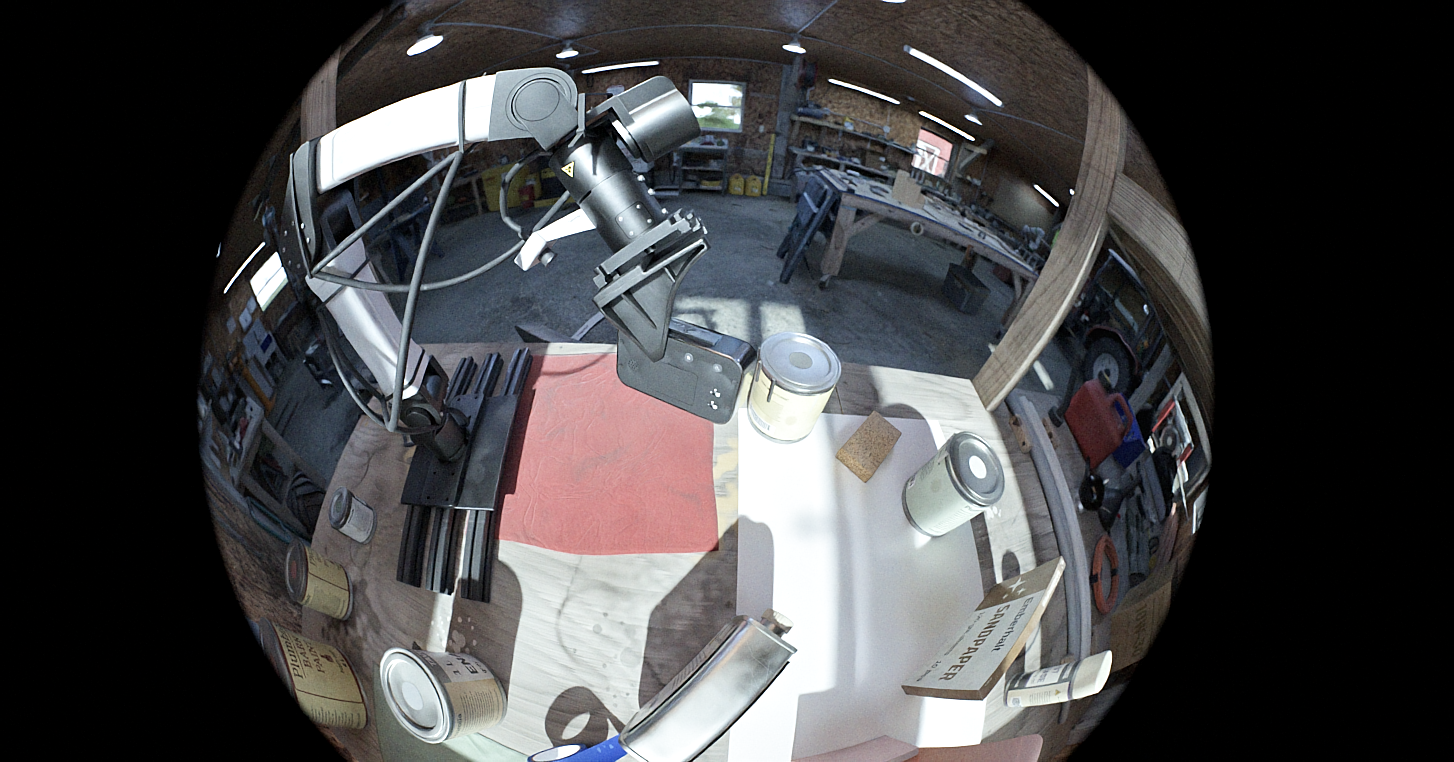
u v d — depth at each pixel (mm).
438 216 129
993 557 329
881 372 579
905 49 954
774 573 345
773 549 365
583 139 175
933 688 179
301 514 467
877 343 2238
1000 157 3064
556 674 246
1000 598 247
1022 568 304
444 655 184
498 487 359
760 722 223
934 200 2472
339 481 330
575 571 334
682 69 3180
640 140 186
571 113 144
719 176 4724
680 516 389
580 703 226
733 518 392
